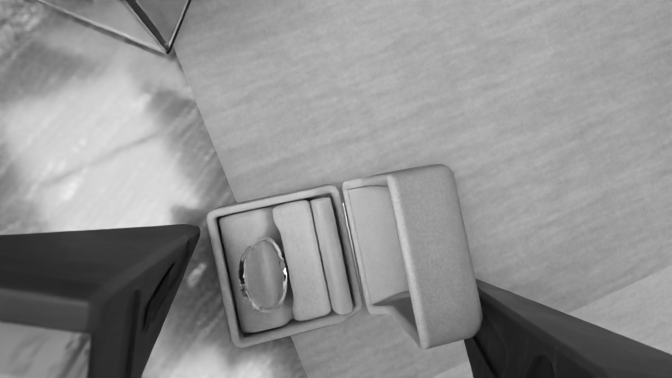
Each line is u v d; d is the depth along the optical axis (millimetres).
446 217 90
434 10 137
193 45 127
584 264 142
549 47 142
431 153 136
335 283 112
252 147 129
